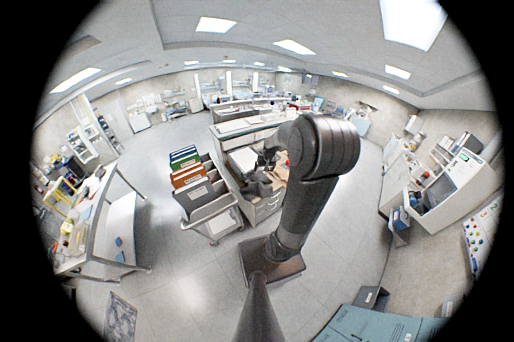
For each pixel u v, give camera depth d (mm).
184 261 890
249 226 1344
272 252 355
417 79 795
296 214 204
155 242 941
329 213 1523
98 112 1700
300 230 225
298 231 228
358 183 2030
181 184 615
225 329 439
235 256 1049
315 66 3127
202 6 445
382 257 911
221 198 694
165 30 634
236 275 892
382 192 1691
